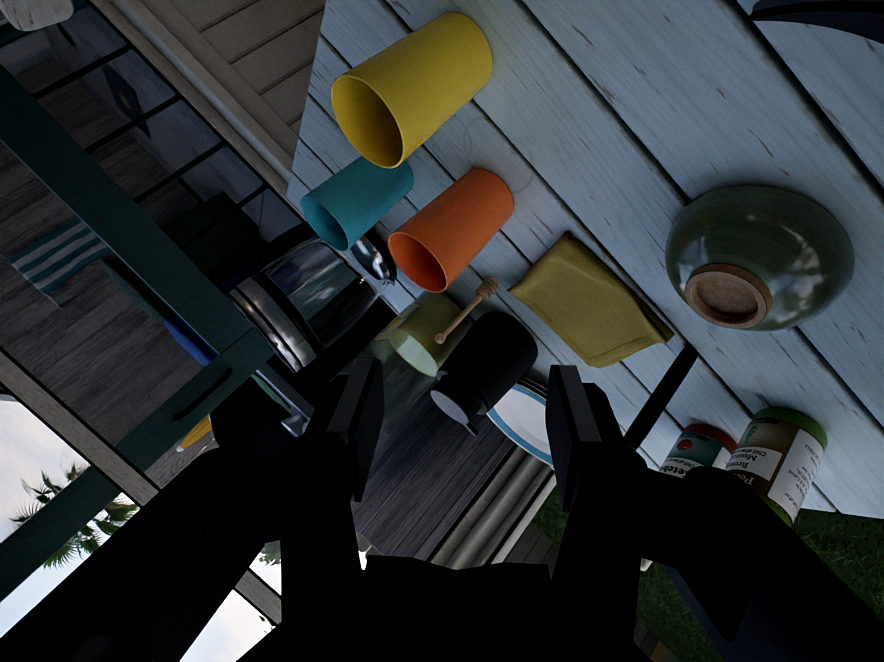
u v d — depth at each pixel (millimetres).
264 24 1179
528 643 74
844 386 410
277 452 1947
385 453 2561
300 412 1703
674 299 459
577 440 114
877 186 301
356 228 548
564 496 122
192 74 1073
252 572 983
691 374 516
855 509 498
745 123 317
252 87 1140
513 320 660
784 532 90
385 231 732
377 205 559
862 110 274
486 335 651
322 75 568
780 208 320
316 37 1221
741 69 298
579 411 124
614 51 338
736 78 303
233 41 1144
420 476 1904
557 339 635
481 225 478
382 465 2425
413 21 431
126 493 934
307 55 1204
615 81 352
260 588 982
